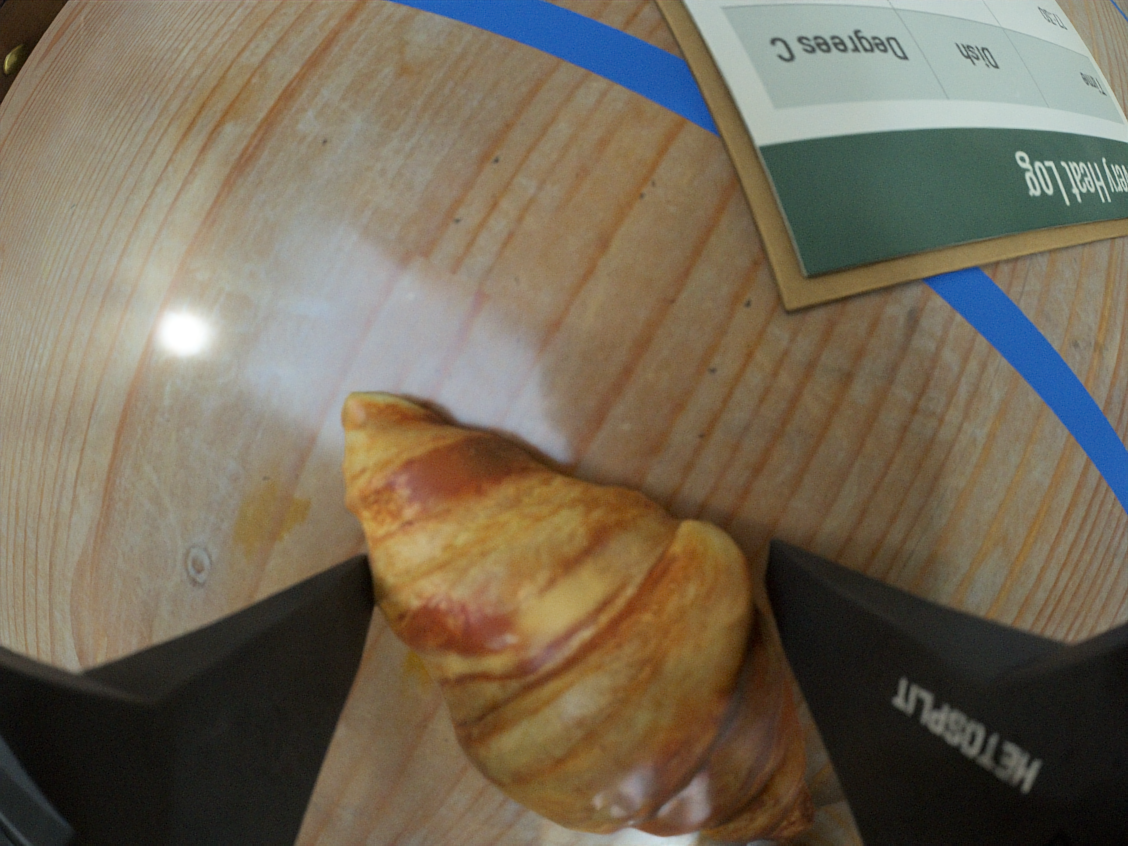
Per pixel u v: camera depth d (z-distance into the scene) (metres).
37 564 0.121
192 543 0.116
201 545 0.116
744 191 0.104
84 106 0.115
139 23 0.113
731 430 0.109
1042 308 0.103
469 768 0.114
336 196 0.111
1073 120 0.094
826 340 0.107
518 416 0.110
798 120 0.100
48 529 0.120
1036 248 0.099
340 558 0.113
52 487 0.119
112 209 0.115
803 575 0.078
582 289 0.109
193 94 0.112
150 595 0.117
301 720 0.066
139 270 0.114
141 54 0.113
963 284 0.104
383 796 0.115
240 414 0.114
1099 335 0.102
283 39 0.111
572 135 0.108
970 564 0.106
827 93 0.100
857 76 0.099
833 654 0.069
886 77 0.098
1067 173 0.095
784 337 0.107
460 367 0.111
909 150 0.099
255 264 0.112
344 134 0.110
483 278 0.110
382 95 0.110
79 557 0.119
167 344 0.114
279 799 0.056
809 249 0.101
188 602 0.116
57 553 0.120
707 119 0.106
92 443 0.117
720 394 0.108
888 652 0.056
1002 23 0.094
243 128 0.112
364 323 0.111
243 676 0.055
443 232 0.110
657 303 0.108
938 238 0.099
